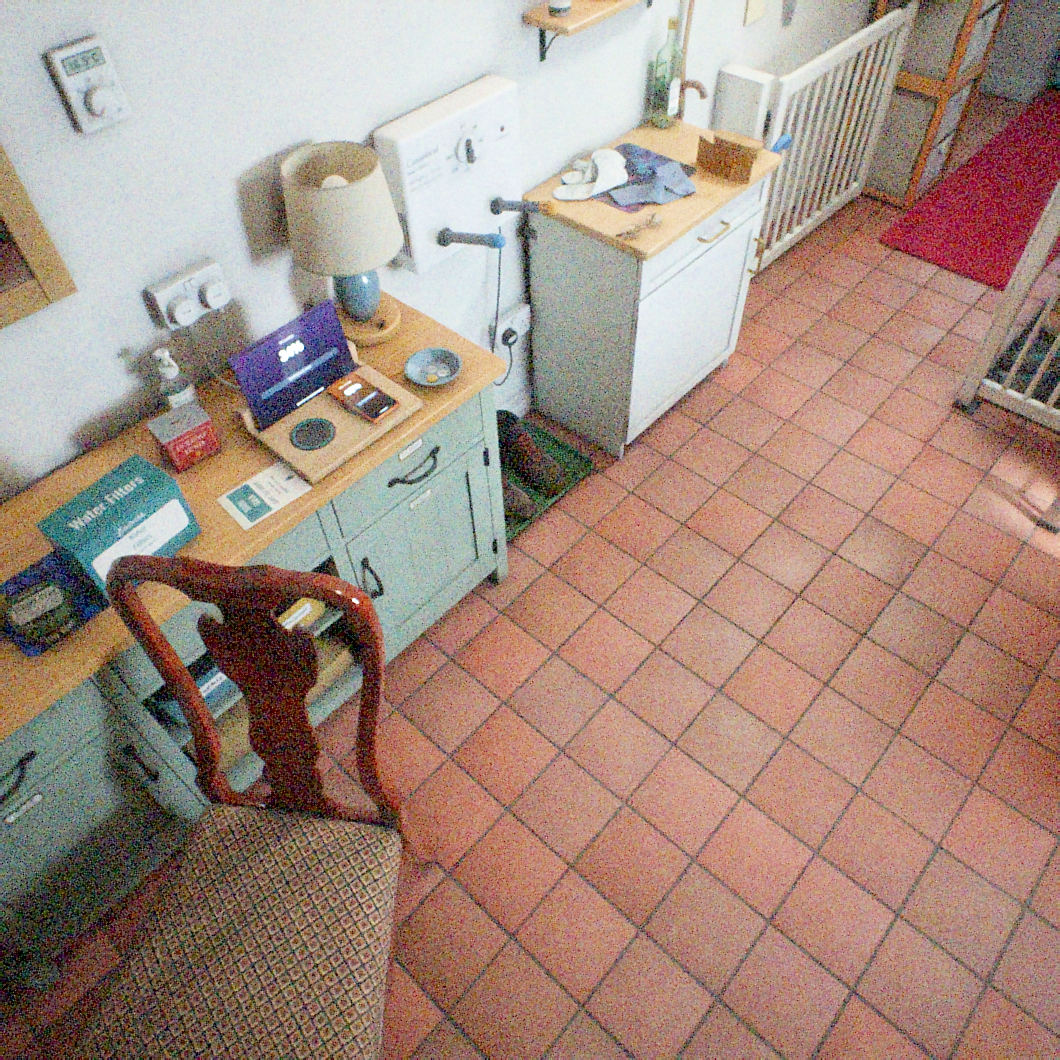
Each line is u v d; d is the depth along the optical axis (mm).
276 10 1501
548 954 1781
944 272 3297
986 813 1945
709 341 2717
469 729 2116
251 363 1581
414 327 1878
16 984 1773
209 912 1399
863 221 3550
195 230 1604
